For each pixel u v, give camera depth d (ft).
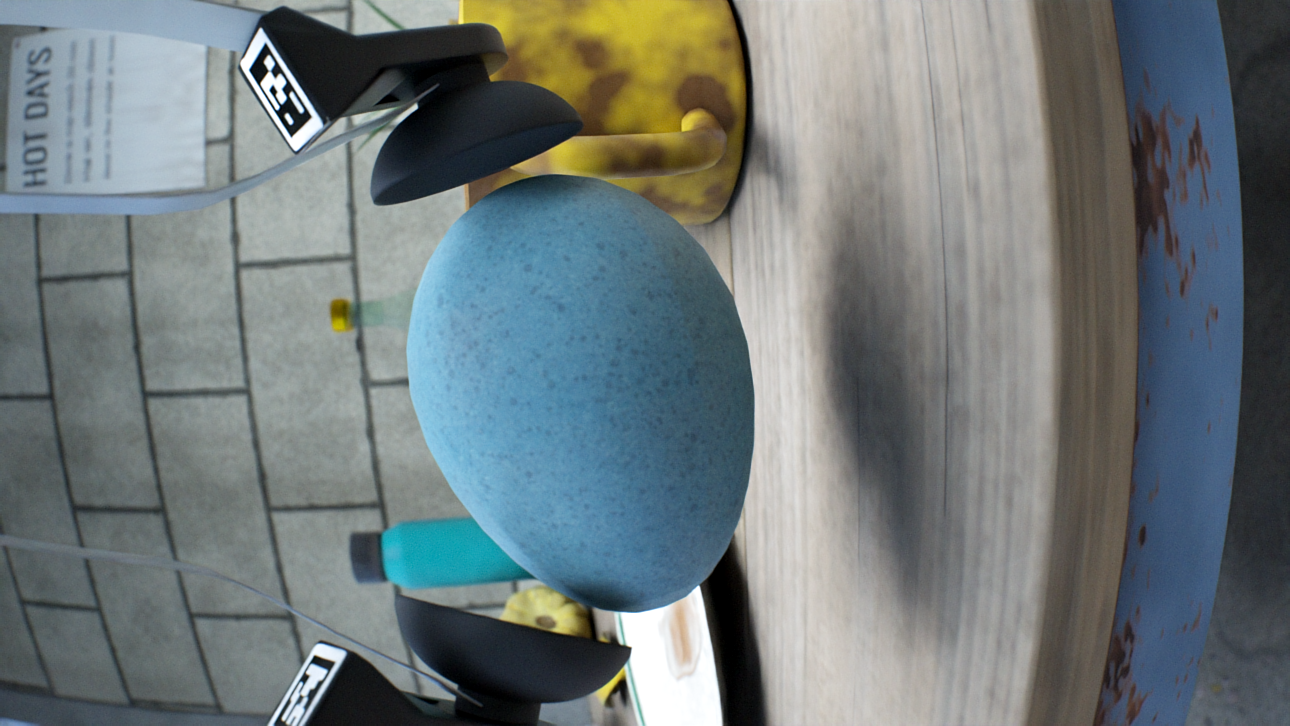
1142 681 0.402
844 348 0.579
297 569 3.715
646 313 0.374
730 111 0.719
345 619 3.777
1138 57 0.387
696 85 0.706
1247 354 2.371
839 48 0.551
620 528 0.358
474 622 0.330
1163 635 0.405
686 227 0.981
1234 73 2.344
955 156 0.426
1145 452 0.390
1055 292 0.354
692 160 0.602
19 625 3.189
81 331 3.404
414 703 0.328
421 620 0.340
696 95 0.707
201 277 3.602
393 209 3.867
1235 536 2.359
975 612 0.412
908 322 0.488
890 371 0.513
